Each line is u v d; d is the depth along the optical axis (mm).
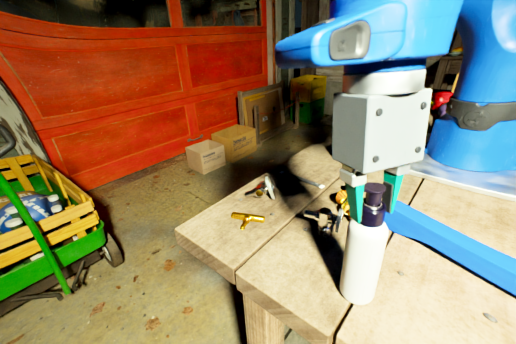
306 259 389
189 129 2736
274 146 2868
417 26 178
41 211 1258
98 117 2053
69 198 1505
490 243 410
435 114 1000
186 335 1098
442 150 617
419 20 177
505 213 473
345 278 315
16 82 1698
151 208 1912
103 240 1254
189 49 2511
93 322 1172
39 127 1806
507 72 514
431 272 362
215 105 2927
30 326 1206
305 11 3320
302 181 584
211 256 407
